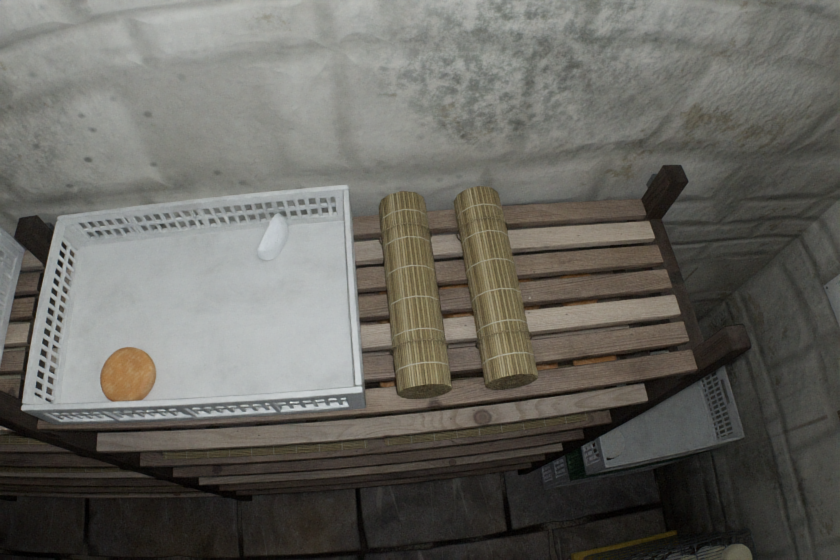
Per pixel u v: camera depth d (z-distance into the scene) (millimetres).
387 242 992
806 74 863
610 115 949
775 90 903
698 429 2005
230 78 778
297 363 944
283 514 2395
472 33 760
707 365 950
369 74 810
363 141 945
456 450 1591
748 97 919
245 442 1117
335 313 991
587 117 950
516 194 1156
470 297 1032
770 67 846
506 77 846
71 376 907
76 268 996
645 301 1041
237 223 1051
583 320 1017
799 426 1527
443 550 2350
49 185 918
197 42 706
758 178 1189
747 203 1291
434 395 924
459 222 1039
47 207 977
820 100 930
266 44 732
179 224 1029
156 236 1046
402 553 2338
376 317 1012
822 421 1418
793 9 725
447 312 1029
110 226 996
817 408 1443
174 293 996
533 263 1072
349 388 820
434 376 862
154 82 754
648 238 1114
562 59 820
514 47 791
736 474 1876
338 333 973
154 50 702
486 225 993
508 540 2378
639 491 2491
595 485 2505
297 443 1125
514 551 2354
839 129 1023
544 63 825
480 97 882
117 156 885
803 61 833
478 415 1167
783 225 1435
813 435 1458
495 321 911
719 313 1975
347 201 978
